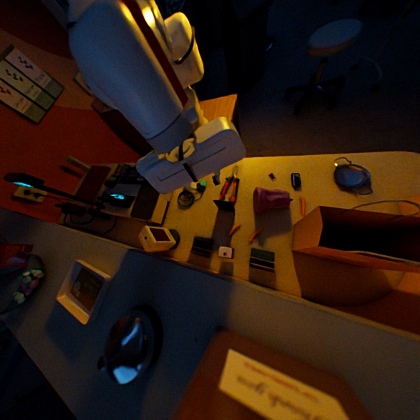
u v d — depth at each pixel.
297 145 1.332
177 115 0.179
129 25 0.124
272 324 0.171
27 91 0.791
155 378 0.194
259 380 0.116
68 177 1.010
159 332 0.206
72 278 0.314
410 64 1.230
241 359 0.135
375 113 1.188
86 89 1.034
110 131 1.255
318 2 1.977
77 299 0.286
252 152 1.481
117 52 0.124
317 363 0.148
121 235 0.710
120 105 0.157
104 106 1.161
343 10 1.749
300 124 1.399
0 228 0.554
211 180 0.635
